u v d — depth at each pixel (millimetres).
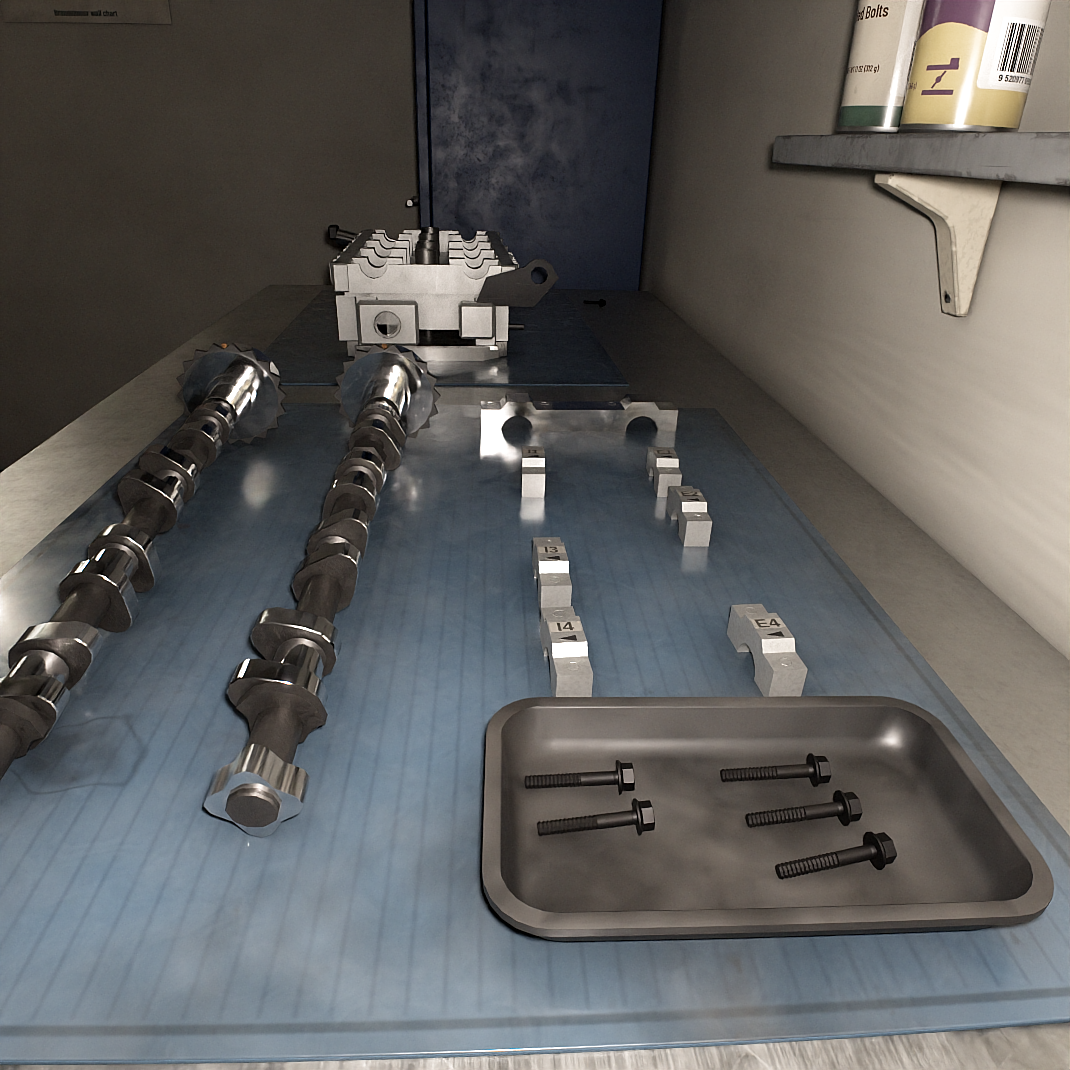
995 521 509
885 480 650
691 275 1236
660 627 449
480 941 268
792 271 838
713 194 1115
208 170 2244
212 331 1102
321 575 416
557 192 1513
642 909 277
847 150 481
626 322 1242
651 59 1416
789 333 849
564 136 1467
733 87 1020
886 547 556
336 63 2143
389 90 2184
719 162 1085
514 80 1417
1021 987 256
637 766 342
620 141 1478
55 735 352
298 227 2337
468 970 258
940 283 540
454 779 337
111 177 2232
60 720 361
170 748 347
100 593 406
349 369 664
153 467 519
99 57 2089
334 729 363
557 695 379
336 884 287
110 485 604
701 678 407
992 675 421
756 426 792
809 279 795
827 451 733
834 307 740
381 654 417
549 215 1532
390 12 2095
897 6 465
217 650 415
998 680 417
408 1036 238
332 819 315
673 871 292
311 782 332
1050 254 455
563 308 1316
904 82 480
